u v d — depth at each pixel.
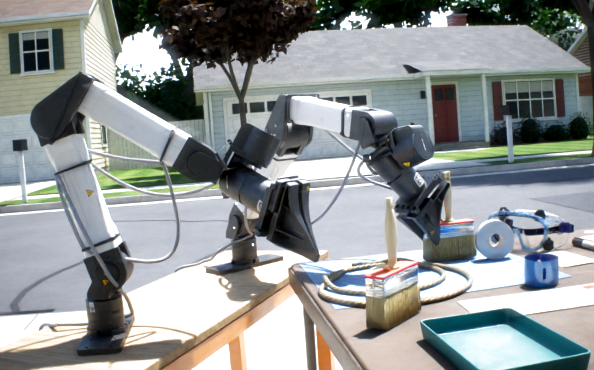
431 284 1.059
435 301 0.970
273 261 1.605
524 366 0.620
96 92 1.004
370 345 0.803
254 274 1.484
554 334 0.709
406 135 1.165
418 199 1.208
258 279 1.429
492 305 0.920
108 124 1.017
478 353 0.725
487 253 1.229
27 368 0.904
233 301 1.249
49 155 1.007
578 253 1.211
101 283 1.014
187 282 1.444
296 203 0.979
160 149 1.021
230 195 1.047
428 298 0.968
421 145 1.154
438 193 1.217
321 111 1.311
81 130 1.055
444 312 0.917
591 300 0.887
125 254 1.068
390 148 1.189
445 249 1.249
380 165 1.200
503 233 1.225
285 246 0.991
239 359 1.800
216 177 1.018
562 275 1.052
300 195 0.992
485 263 1.204
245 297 1.275
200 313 1.176
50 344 1.021
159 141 1.022
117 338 1.011
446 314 0.906
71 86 0.989
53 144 1.004
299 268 1.304
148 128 1.022
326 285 1.129
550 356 0.688
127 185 1.157
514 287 1.014
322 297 1.052
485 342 0.760
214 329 1.100
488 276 1.100
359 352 0.780
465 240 1.252
